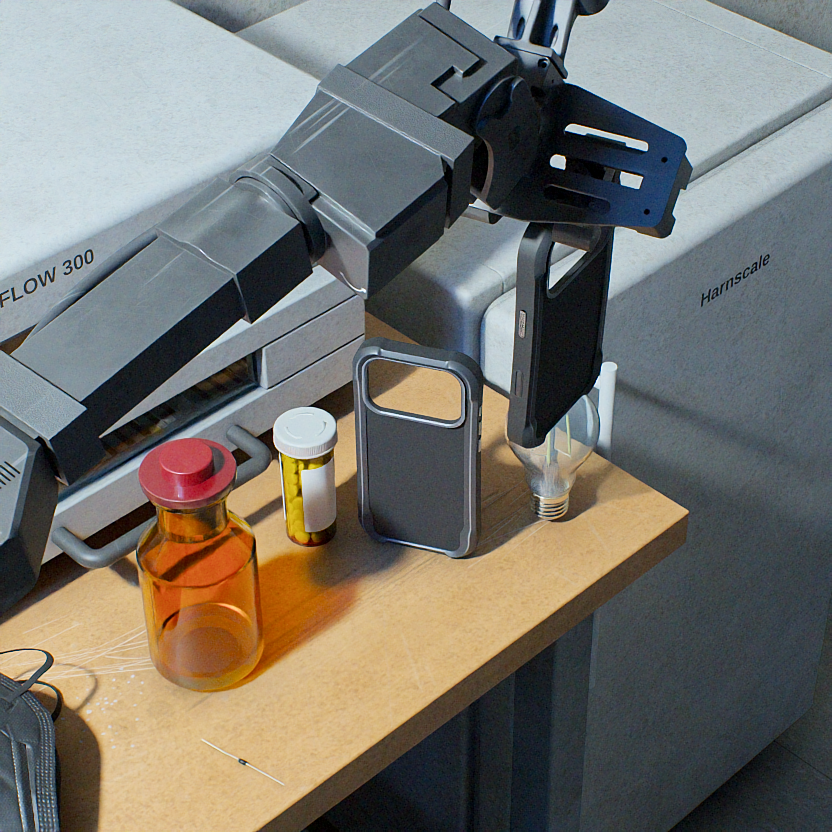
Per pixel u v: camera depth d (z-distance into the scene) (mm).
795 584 1966
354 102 750
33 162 1193
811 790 2127
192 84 1265
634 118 870
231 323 722
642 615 1751
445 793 1830
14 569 646
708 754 2008
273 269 722
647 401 1579
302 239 727
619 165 868
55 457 674
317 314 1290
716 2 2409
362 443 1220
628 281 1477
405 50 768
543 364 1028
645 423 1593
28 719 1095
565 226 912
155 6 1348
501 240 1503
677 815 2024
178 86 1263
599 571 1248
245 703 1164
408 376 1406
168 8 1346
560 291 996
